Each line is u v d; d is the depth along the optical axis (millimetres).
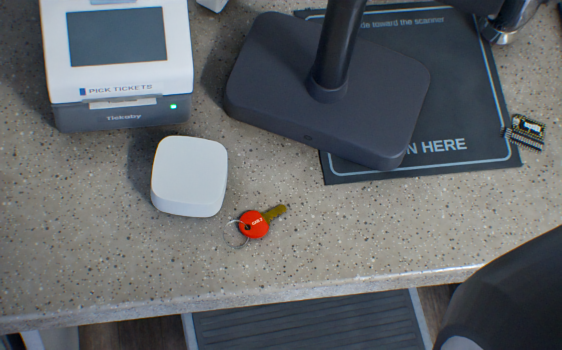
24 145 991
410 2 1106
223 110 1028
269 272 961
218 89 1038
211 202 950
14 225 956
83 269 944
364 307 1658
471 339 235
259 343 1617
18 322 924
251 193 993
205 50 1055
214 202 951
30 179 976
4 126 997
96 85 919
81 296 933
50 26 910
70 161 988
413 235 991
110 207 972
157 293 942
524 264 234
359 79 1008
